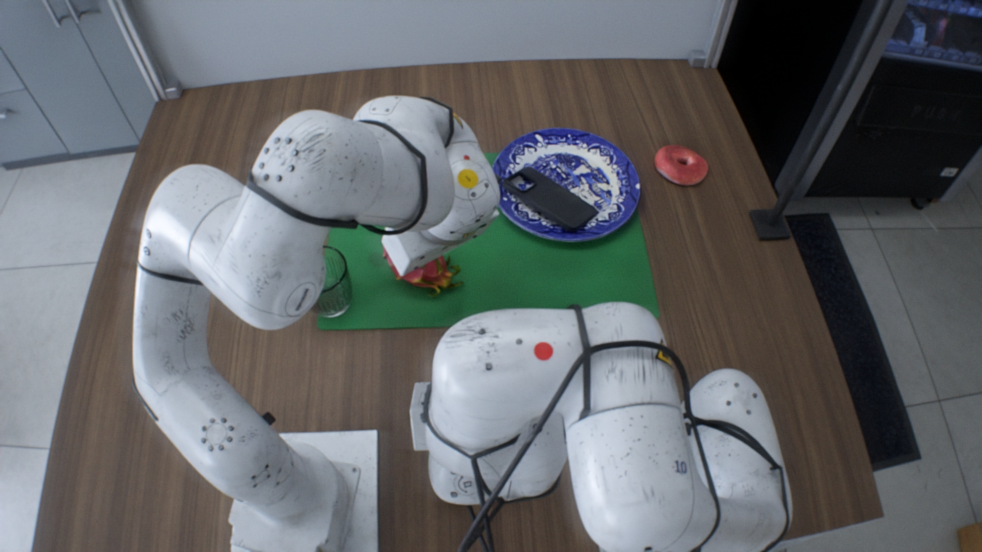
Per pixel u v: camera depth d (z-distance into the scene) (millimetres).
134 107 1830
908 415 1539
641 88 1177
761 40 1795
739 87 2006
